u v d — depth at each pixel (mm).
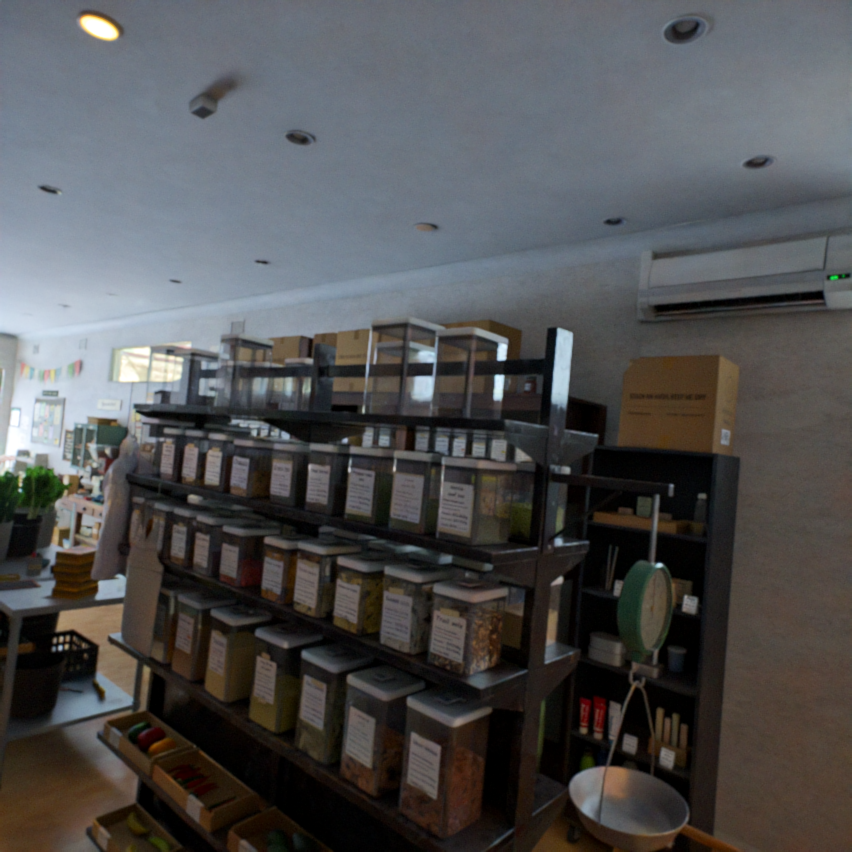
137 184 3526
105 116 2774
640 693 3185
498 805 1503
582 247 3822
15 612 2999
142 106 2656
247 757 2171
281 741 1731
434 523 1506
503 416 4160
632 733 3075
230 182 3372
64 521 9003
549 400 1465
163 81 2448
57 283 6377
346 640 1579
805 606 2949
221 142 2915
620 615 1253
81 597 3289
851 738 2796
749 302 3127
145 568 2210
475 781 1433
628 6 1825
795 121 2330
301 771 1980
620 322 3672
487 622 1402
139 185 3538
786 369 3083
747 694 3077
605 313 3740
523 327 4115
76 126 2897
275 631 1858
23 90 2622
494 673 1399
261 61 2255
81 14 2087
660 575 1337
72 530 7478
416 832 1383
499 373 1597
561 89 2256
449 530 1413
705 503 3054
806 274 2850
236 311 6440
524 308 4123
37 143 3119
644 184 2947
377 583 1609
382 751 1498
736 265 3050
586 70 2136
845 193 2865
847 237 2784
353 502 1629
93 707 3393
